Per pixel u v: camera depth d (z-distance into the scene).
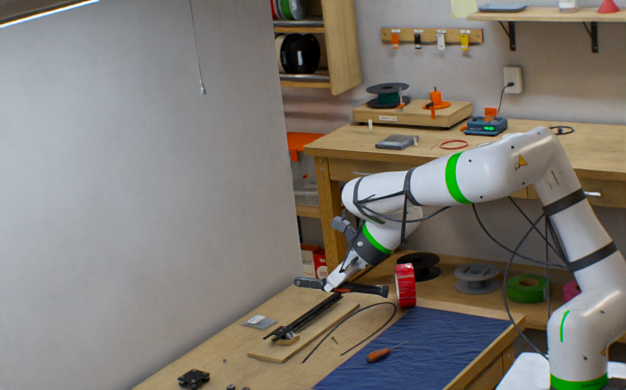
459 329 3.189
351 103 5.625
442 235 5.572
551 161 2.717
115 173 2.973
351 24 5.424
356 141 5.062
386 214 2.948
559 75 4.962
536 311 4.808
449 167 2.676
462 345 3.093
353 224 5.856
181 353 3.252
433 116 5.034
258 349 3.184
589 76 4.885
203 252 3.294
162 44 3.076
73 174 2.851
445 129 5.077
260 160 3.478
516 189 2.631
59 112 2.794
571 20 4.615
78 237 2.883
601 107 4.900
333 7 5.289
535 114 5.087
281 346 3.186
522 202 5.266
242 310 3.469
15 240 2.714
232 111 3.347
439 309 3.331
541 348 4.965
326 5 5.241
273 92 3.502
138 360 3.106
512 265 5.310
